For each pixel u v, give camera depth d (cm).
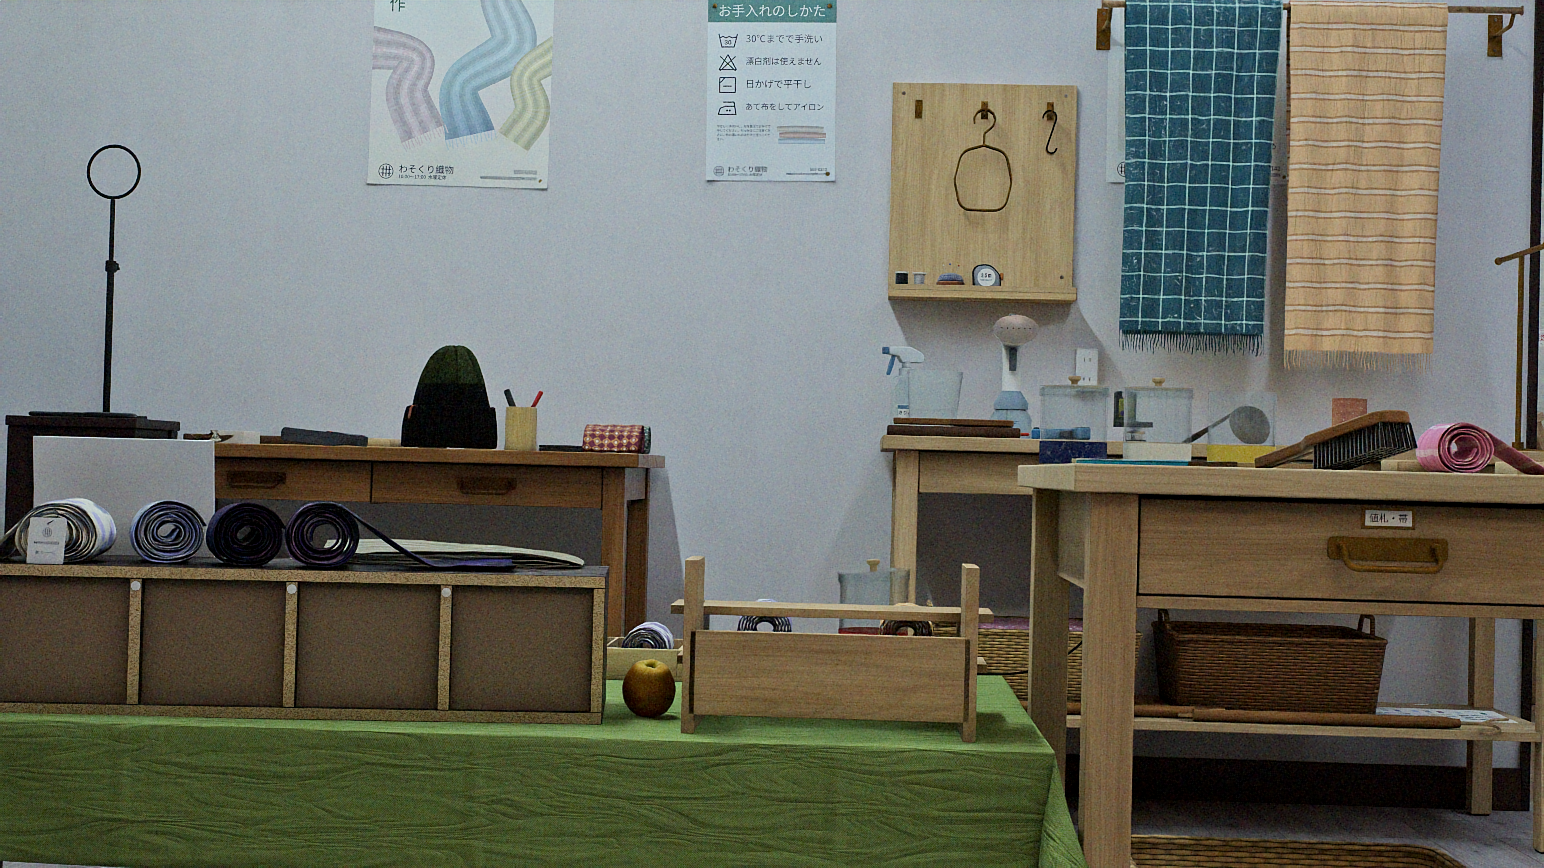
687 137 459.7
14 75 466.6
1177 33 440.1
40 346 465.2
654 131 460.0
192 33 465.0
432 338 461.3
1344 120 437.8
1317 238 438.4
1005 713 237.3
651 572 458.2
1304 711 407.8
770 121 458.5
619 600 404.2
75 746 208.5
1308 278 437.8
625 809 206.2
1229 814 433.4
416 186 462.1
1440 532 207.6
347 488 407.0
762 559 457.2
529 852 206.5
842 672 211.9
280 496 407.6
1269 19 439.3
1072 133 454.3
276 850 207.8
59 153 465.9
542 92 461.1
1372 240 437.9
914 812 204.9
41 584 215.2
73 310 465.0
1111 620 208.5
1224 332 439.4
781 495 457.3
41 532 215.3
